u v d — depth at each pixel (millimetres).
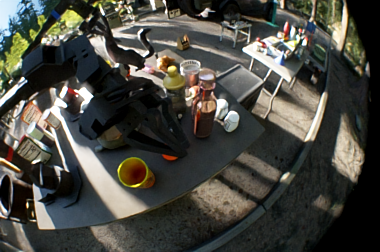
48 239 709
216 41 2726
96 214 336
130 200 362
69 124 650
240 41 2583
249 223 624
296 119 1131
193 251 600
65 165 476
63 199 369
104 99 116
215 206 913
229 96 543
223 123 471
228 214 820
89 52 158
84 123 116
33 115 596
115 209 346
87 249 717
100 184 413
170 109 191
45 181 316
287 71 785
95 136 115
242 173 1036
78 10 336
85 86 162
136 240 816
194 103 351
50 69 150
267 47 1058
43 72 145
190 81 589
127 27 4919
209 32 3119
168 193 359
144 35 462
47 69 145
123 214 331
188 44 2722
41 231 775
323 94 1024
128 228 914
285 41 1098
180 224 873
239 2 2608
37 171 301
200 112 340
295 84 1461
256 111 1421
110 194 384
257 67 1917
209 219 844
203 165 393
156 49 2952
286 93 1426
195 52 2548
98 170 452
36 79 146
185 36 2627
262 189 850
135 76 783
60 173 380
